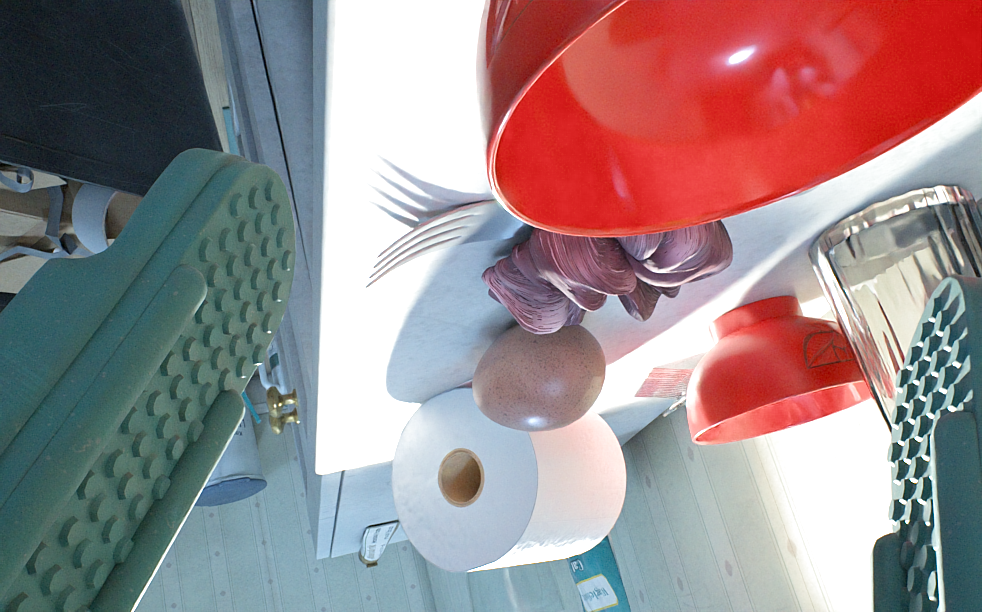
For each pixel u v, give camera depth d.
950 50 0.231
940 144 0.435
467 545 0.587
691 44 0.255
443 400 0.611
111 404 0.098
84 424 0.096
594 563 1.043
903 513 0.113
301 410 1.022
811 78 0.254
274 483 2.887
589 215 0.249
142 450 0.109
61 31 0.910
